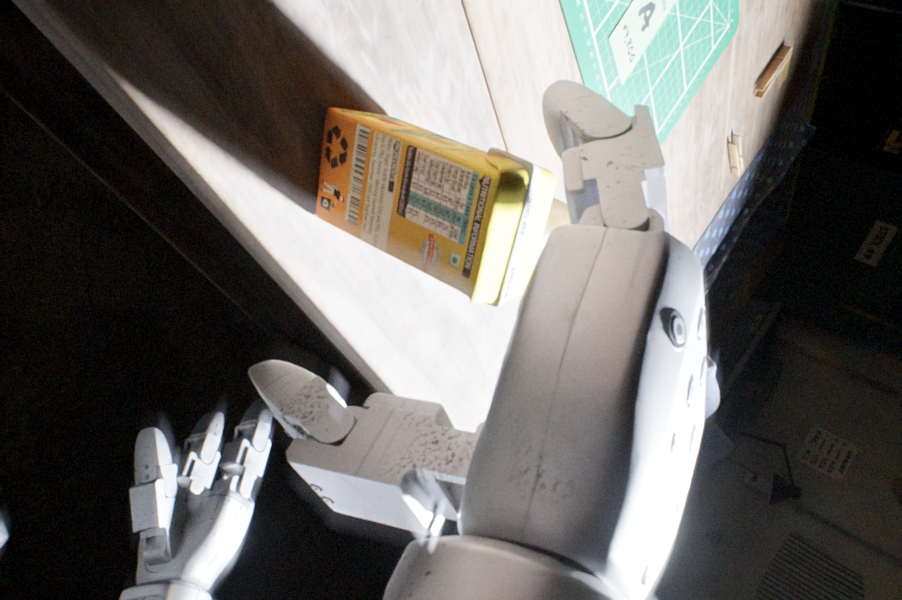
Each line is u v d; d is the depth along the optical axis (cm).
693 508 258.0
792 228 298.6
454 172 24.2
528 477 11.9
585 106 18.6
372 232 27.5
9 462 106.7
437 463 14.5
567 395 12.0
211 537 47.5
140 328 114.6
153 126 22.6
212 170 24.6
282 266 29.5
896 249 283.2
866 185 303.3
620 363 12.0
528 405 12.3
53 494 115.5
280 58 24.8
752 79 69.1
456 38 31.7
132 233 106.0
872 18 436.9
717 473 285.1
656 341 12.5
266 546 171.5
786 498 262.5
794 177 106.7
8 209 90.8
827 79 436.2
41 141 90.4
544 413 12.1
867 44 453.3
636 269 13.1
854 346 303.4
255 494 158.9
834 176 309.3
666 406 12.7
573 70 41.1
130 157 86.3
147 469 47.3
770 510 273.3
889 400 287.6
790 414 292.6
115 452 121.8
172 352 122.1
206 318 124.8
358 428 15.7
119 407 118.2
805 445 284.0
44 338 102.3
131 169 87.1
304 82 26.1
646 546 12.7
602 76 43.8
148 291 112.7
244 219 26.7
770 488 272.4
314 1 24.9
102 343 110.2
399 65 29.6
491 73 34.9
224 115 24.0
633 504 12.0
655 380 12.4
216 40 22.6
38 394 105.5
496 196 23.5
